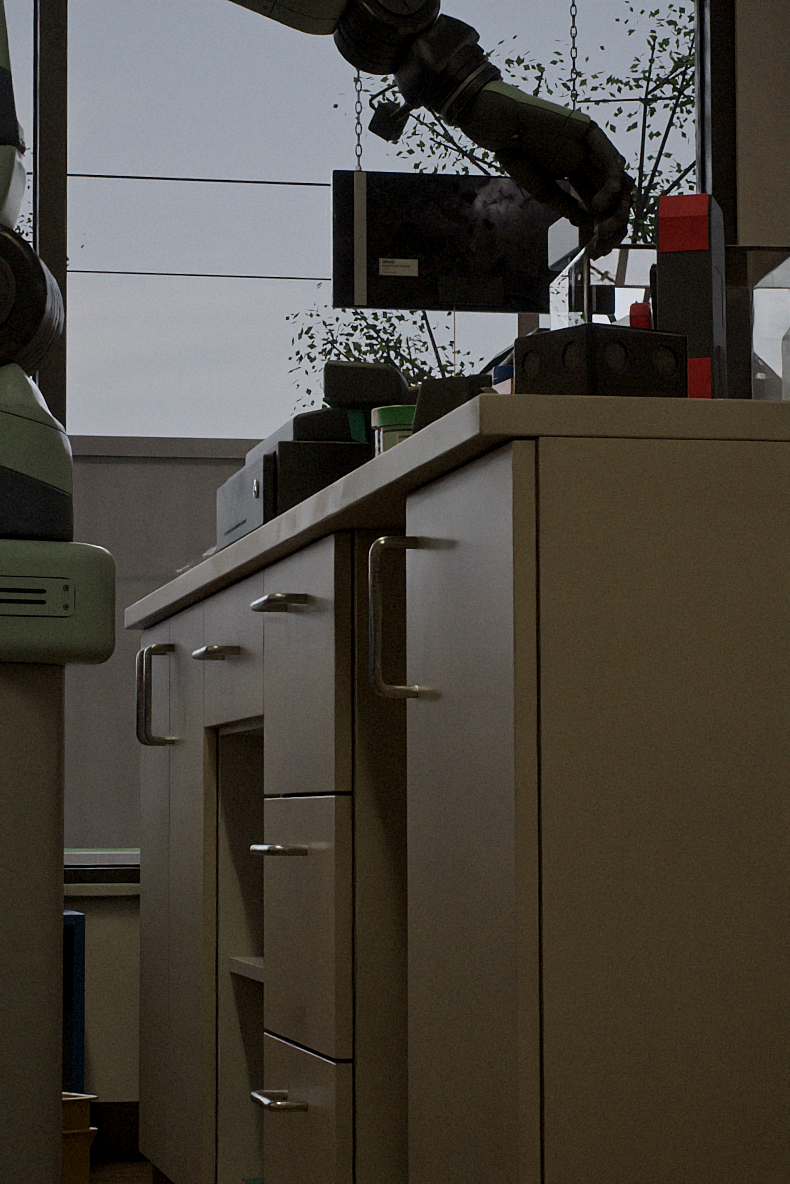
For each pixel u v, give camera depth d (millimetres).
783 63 5637
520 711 2261
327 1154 3001
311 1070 3097
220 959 3896
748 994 2275
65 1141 3644
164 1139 4258
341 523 2950
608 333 2338
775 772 2293
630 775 2271
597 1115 2246
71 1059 4947
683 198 2532
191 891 4017
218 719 3790
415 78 2424
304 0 2407
